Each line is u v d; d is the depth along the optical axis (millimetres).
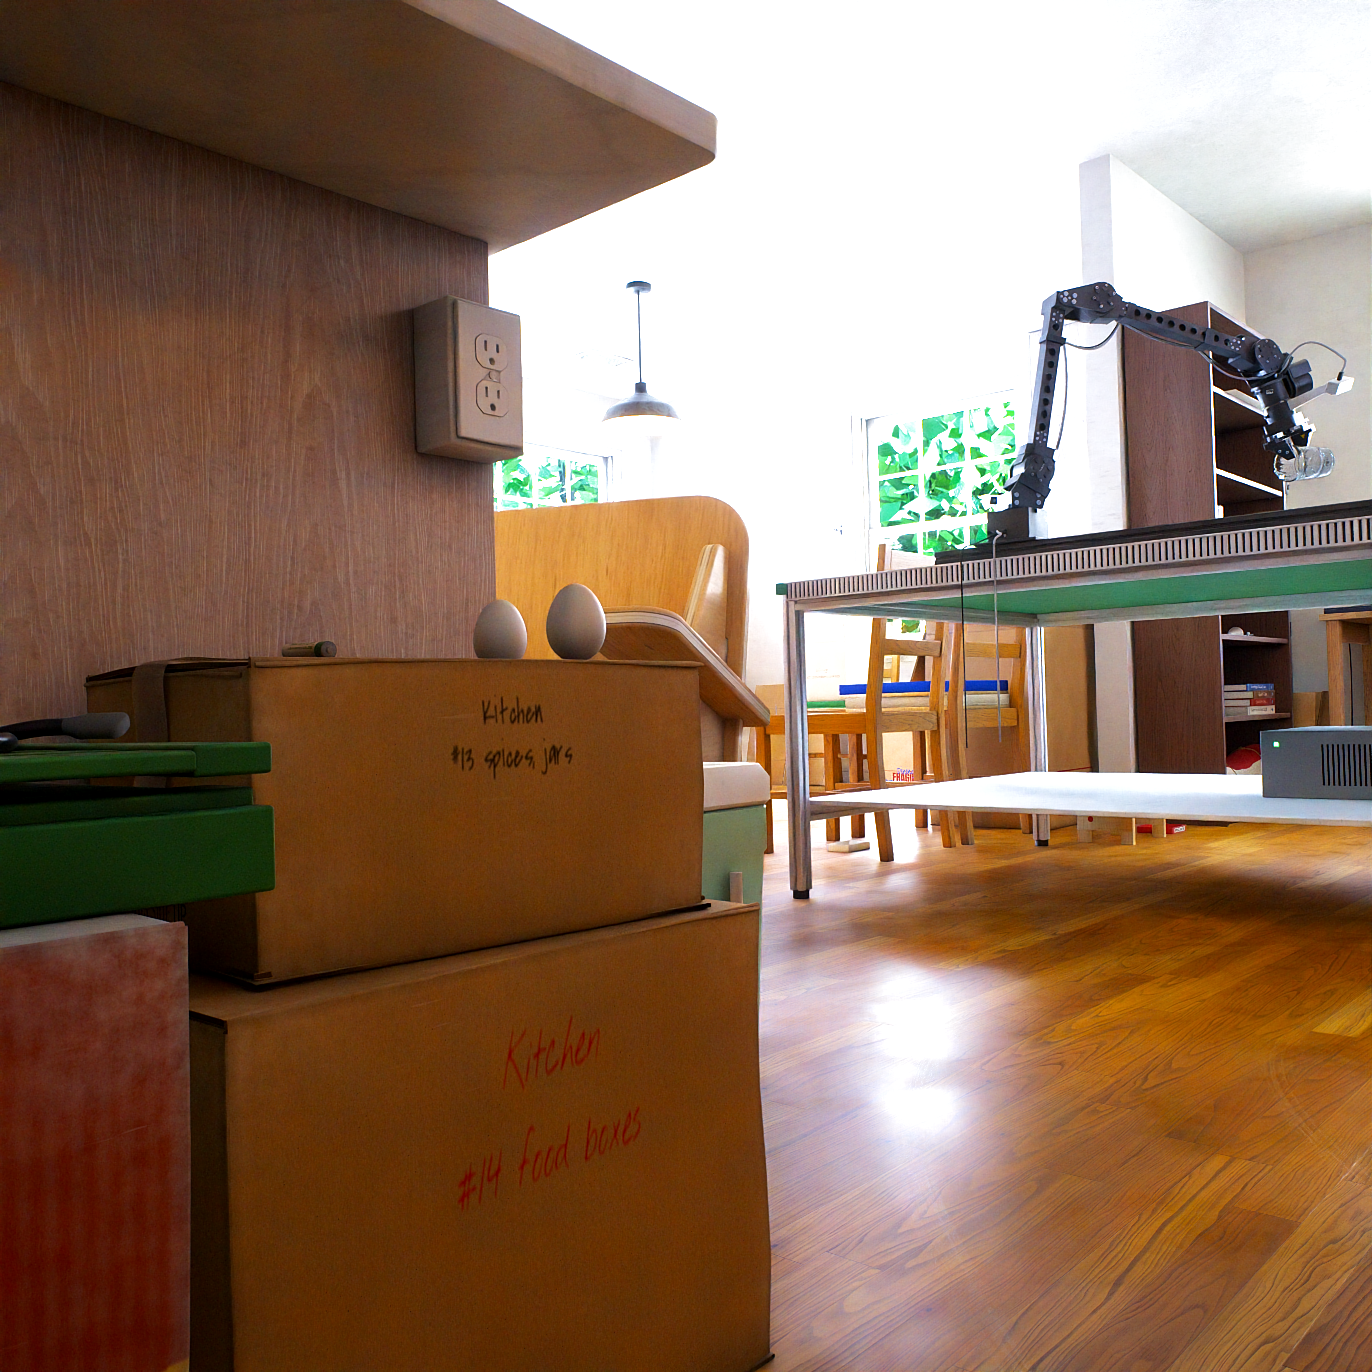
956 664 3939
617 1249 747
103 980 382
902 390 6750
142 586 868
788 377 7296
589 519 3000
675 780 829
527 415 7277
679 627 2185
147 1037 392
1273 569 2651
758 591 7452
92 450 846
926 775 4485
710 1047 822
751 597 7489
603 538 2975
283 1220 583
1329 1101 1369
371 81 825
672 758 828
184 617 890
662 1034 785
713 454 7691
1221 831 4112
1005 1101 1399
